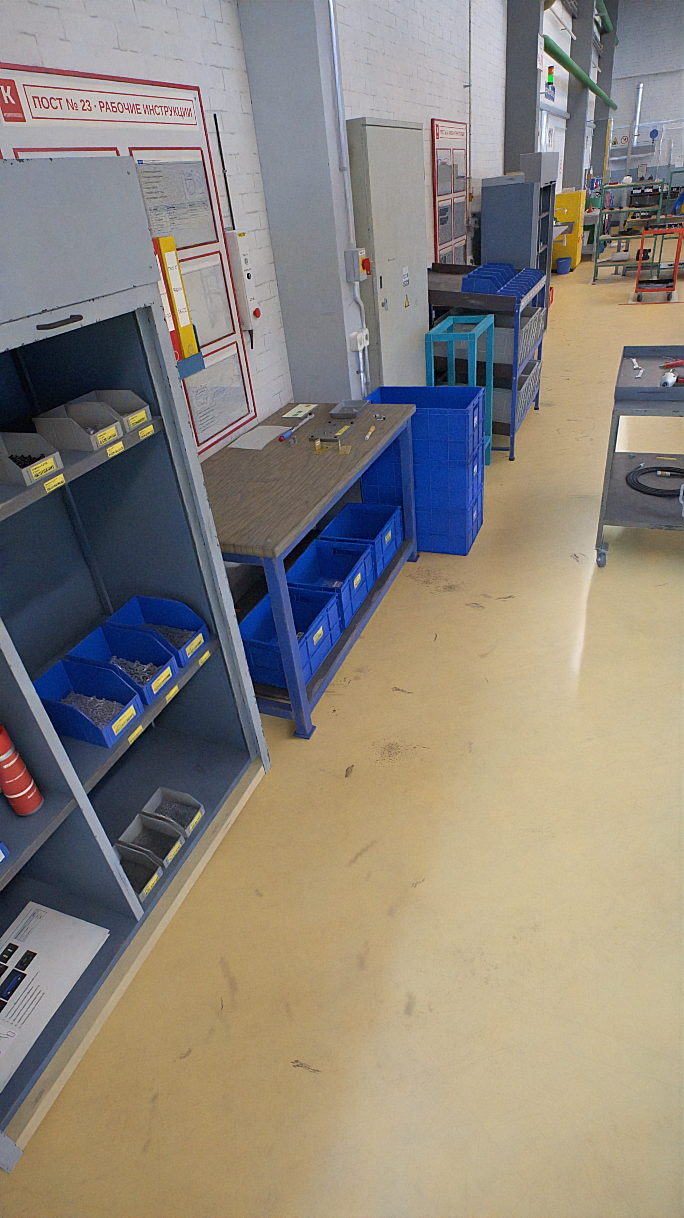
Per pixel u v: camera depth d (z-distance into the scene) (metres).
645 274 11.027
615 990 1.620
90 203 1.250
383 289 3.456
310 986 1.711
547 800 2.132
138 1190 1.380
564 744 2.329
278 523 2.157
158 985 1.754
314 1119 1.459
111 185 1.292
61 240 1.200
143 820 2.052
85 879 1.797
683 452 4.424
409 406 3.105
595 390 5.798
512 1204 1.298
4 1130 1.435
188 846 2.009
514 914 1.818
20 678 1.327
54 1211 1.363
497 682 2.648
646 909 1.787
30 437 1.373
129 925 1.804
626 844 1.964
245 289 2.841
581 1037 1.541
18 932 1.815
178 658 1.887
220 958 1.800
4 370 1.732
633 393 2.929
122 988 1.706
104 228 1.291
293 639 2.261
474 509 3.573
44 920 1.839
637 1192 1.292
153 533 1.913
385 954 1.762
